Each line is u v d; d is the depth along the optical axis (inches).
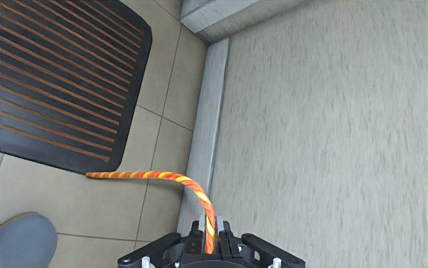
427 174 14.41
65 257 18.01
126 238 21.98
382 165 16.37
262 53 27.12
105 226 20.71
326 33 22.63
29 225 15.08
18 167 16.50
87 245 19.38
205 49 33.05
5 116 16.09
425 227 13.59
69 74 19.75
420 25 17.21
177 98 28.41
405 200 14.80
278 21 27.11
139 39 25.23
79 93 20.23
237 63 29.22
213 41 33.50
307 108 21.52
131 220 22.57
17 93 16.78
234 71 29.10
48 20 18.78
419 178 14.65
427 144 14.90
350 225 16.48
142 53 25.42
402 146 15.88
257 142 23.76
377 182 16.24
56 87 18.89
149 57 26.13
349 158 17.98
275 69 25.23
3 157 15.86
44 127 17.96
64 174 18.81
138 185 23.53
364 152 17.42
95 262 19.65
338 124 19.32
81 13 20.91
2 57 16.19
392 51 18.16
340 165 18.24
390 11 19.13
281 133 22.40
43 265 15.17
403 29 18.03
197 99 30.84
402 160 15.63
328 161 18.92
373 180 16.45
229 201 23.65
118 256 21.19
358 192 16.84
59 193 18.36
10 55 16.58
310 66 22.66
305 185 19.48
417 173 14.81
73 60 20.09
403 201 14.86
